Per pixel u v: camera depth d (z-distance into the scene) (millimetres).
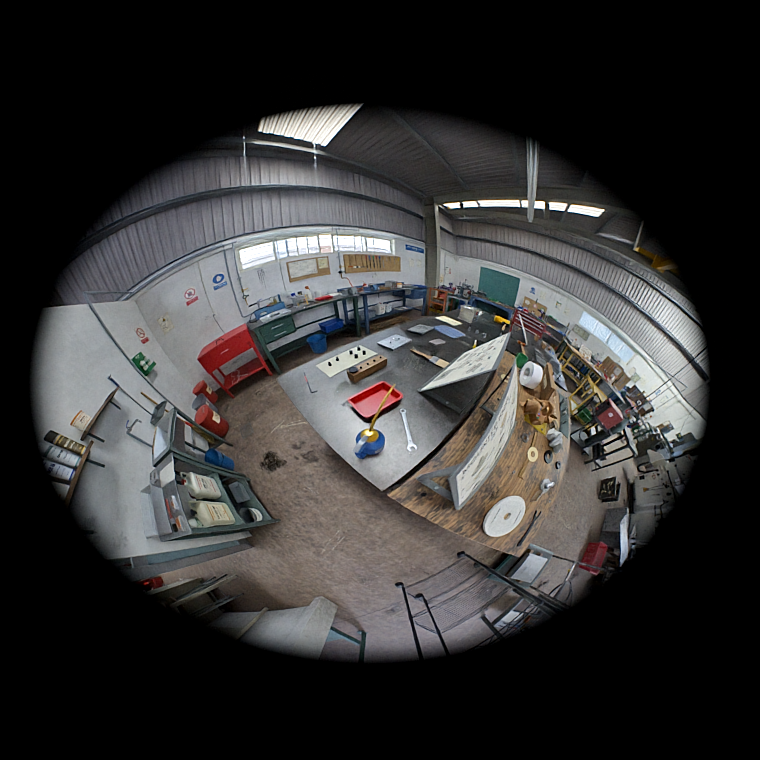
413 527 618
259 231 610
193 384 1385
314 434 1308
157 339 549
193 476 330
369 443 371
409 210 1103
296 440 1257
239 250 716
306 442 1246
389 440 463
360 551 437
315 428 502
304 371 725
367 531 617
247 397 1657
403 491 332
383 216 1241
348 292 1776
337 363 749
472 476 212
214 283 837
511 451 358
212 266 612
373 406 558
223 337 1268
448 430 469
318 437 1286
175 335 801
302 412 552
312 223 940
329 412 550
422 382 637
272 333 1530
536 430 385
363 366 658
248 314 1571
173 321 666
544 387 466
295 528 579
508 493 236
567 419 349
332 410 556
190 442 767
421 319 1152
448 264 3350
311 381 671
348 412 548
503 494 241
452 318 1261
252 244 748
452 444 429
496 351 405
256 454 1109
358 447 326
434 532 540
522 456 326
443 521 228
